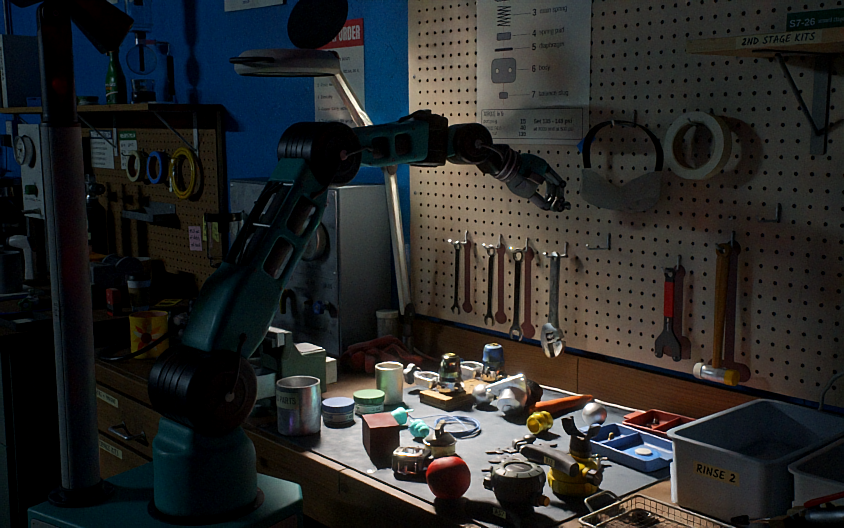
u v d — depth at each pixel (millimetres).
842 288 1477
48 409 2615
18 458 2577
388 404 1842
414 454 1484
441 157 1598
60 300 1351
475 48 2011
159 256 3213
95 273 2888
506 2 1931
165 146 3098
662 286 1719
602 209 1802
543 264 1927
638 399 1786
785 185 1528
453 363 1835
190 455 1301
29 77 3586
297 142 1428
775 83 1525
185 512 1313
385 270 2275
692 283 1672
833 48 1352
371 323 2263
